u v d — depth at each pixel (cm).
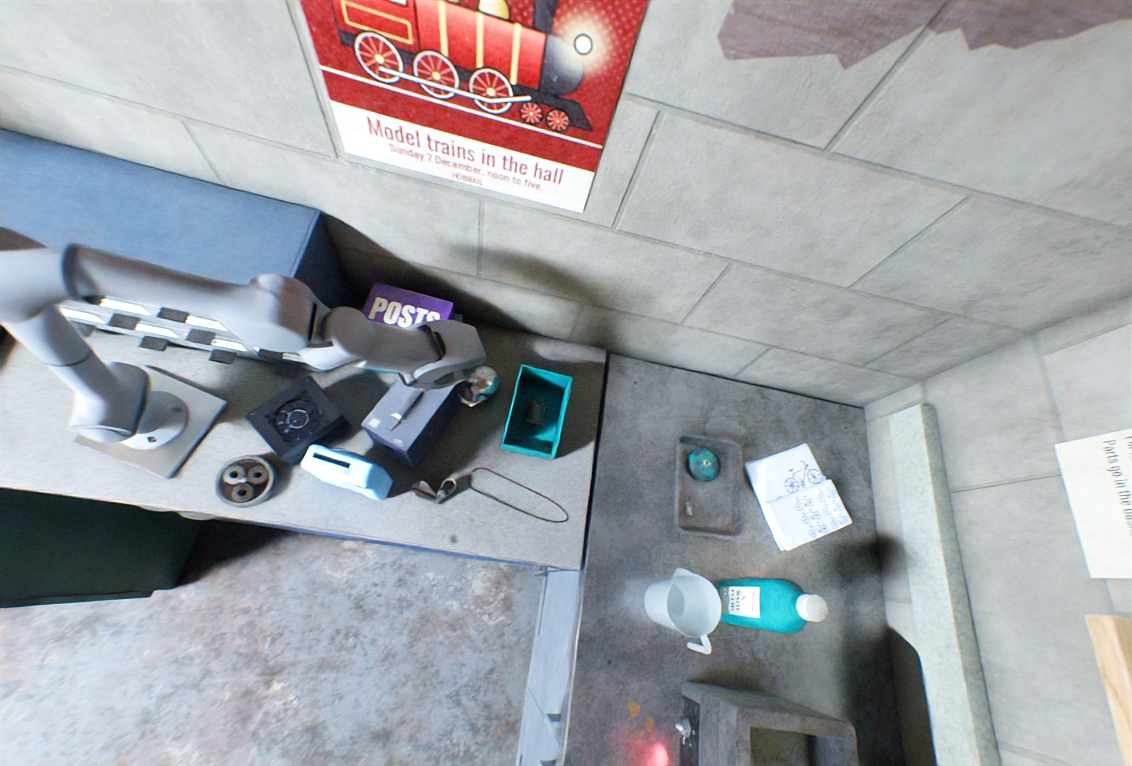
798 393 114.0
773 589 76.4
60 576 108.6
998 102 49.1
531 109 55.7
